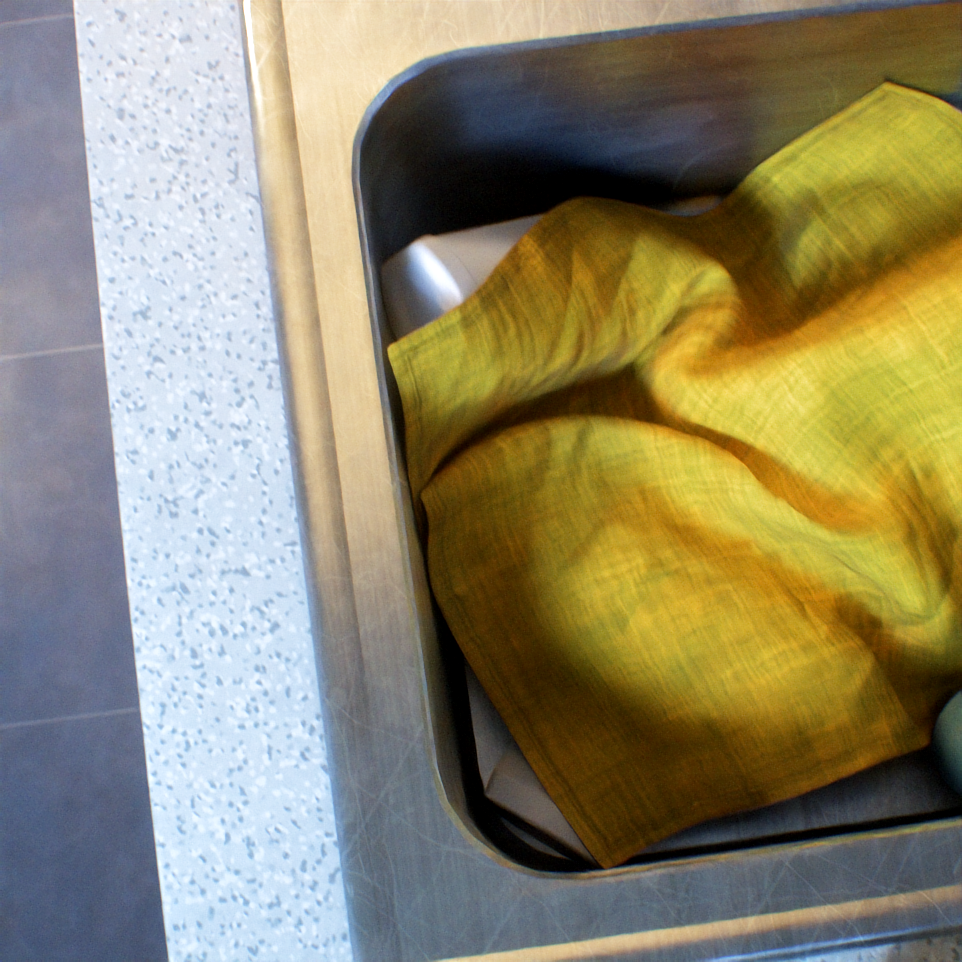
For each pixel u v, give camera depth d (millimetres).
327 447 876
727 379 960
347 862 836
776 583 959
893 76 985
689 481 971
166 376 886
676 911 832
